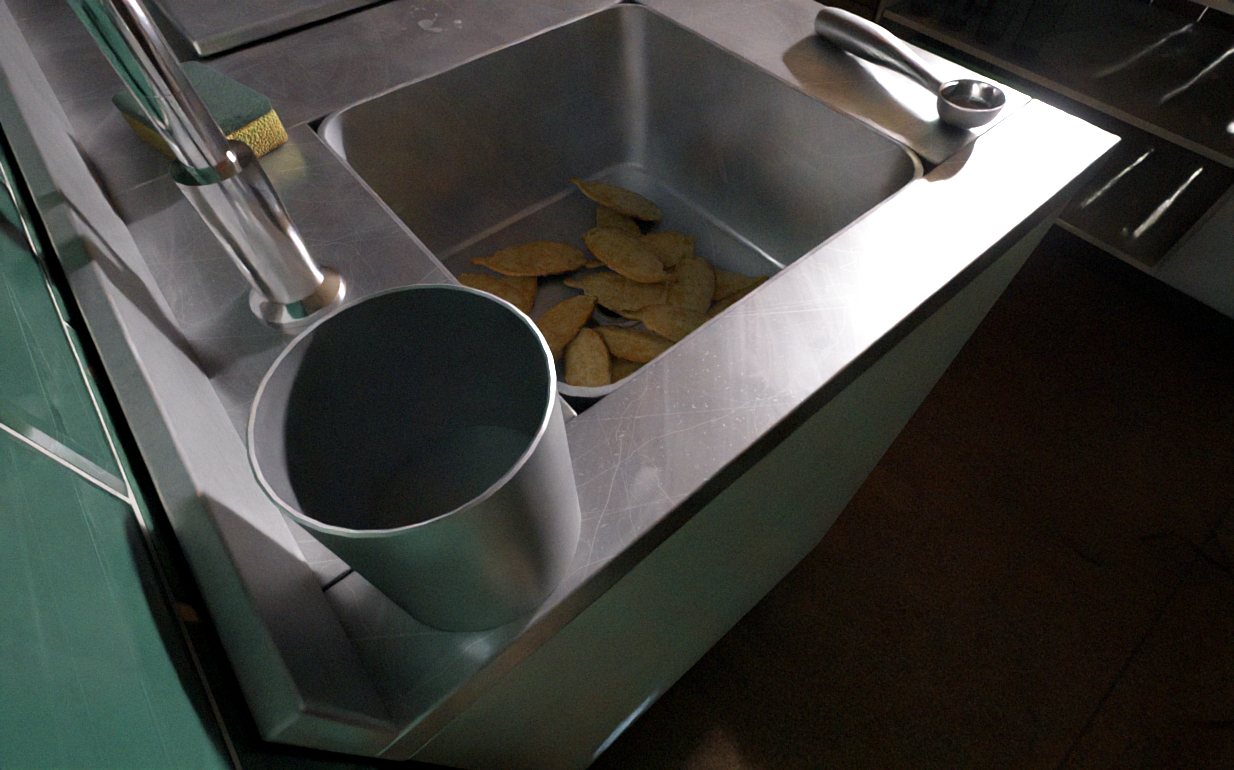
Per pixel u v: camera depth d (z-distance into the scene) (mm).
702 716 1016
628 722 850
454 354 234
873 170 464
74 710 108
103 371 232
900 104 465
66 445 168
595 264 596
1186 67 1453
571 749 605
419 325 218
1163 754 984
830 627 1097
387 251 372
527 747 423
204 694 152
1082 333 1494
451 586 193
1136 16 1604
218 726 149
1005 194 403
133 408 211
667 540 303
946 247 374
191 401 253
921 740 996
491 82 530
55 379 187
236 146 282
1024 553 1176
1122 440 1320
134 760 114
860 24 488
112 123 450
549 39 541
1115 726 1007
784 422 307
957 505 1233
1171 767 974
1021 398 1383
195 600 179
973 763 977
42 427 162
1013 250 436
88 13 214
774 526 539
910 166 429
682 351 327
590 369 511
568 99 597
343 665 213
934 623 1101
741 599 786
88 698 113
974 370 1429
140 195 402
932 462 1289
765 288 354
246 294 351
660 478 283
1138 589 1136
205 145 262
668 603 427
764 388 313
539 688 327
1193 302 1475
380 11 553
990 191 405
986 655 1070
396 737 221
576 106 609
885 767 974
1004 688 1040
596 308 576
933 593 1132
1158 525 1209
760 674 1053
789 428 324
